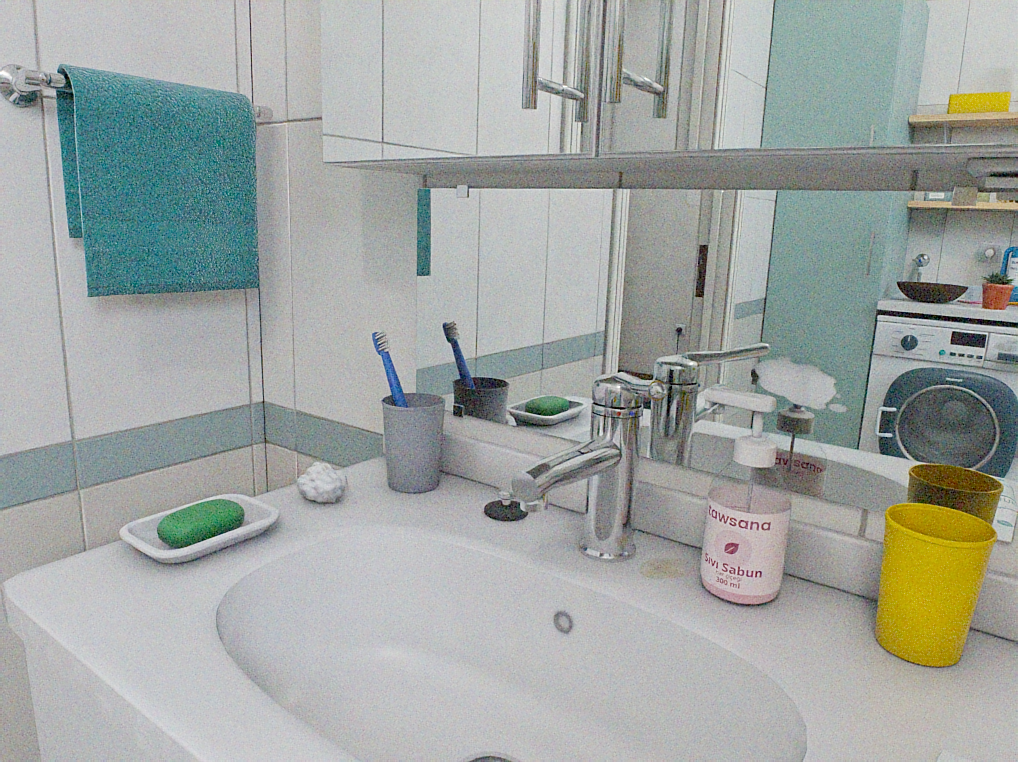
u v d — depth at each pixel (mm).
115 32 838
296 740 416
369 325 927
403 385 907
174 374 968
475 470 838
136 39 859
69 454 873
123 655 489
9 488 823
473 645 687
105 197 775
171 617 538
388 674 691
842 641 536
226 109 872
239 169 900
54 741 594
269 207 1011
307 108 933
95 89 747
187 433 997
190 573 605
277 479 1102
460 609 693
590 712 617
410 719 639
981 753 420
